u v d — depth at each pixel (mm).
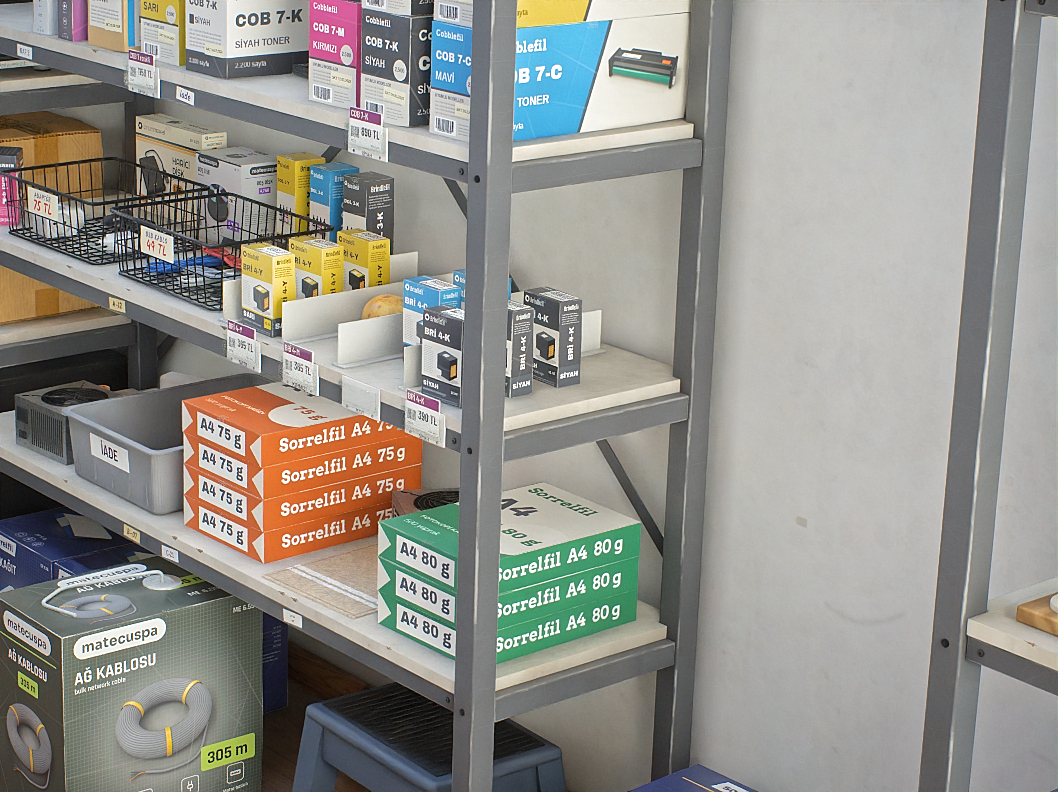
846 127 3115
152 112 4314
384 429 3710
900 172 3059
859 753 3282
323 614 3443
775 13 3175
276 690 4178
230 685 3781
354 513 3715
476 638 3176
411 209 3833
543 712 3790
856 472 3201
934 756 2591
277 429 3590
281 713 4176
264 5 3451
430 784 3374
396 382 3279
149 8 3580
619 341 3513
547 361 3283
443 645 3312
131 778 3703
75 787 3640
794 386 3262
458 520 3388
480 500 3121
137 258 3870
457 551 3272
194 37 3484
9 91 4145
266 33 3465
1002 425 2491
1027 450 2978
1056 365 2923
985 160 2407
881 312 3122
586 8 3103
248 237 3859
